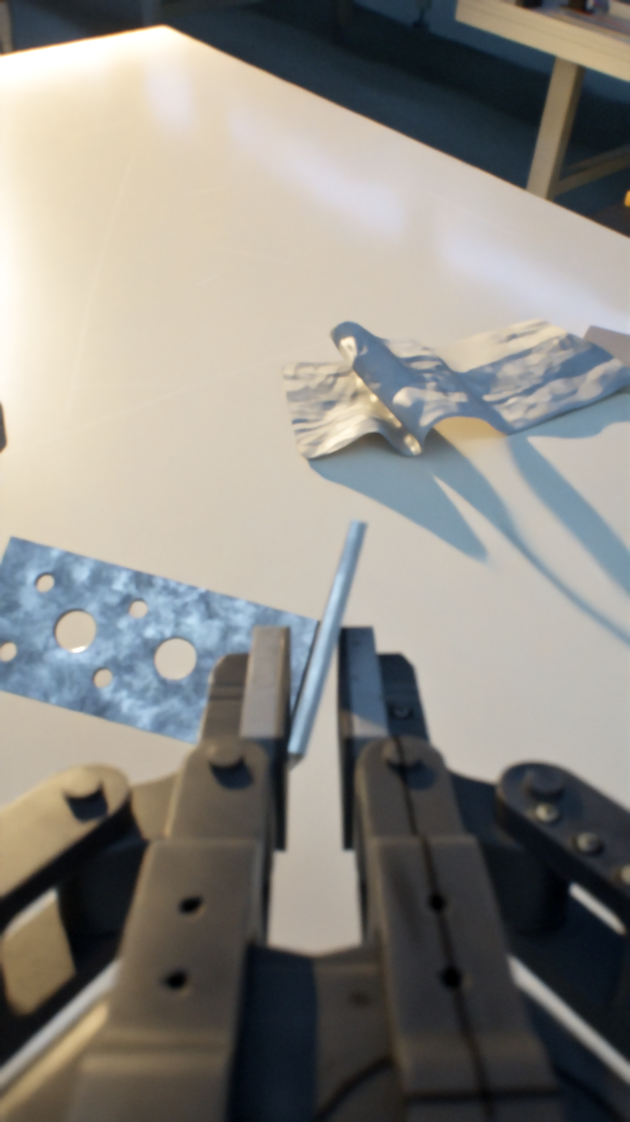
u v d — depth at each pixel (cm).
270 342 60.3
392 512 49.0
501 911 11.4
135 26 343.1
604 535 48.6
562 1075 7.6
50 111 87.5
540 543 47.9
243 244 70.1
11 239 68.6
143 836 11.0
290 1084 7.6
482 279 68.2
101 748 37.6
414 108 296.2
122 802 10.9
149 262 67.2
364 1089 7.5
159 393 55.6
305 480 50.5
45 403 54.2
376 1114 7.3
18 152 80.2
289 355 59.3
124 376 56.6
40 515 47.3
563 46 149.5
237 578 44.9
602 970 10.8
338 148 84.8
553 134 191.4
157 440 52.3
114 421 53.3
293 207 75.2
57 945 11.2
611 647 43.0
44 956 11.0
